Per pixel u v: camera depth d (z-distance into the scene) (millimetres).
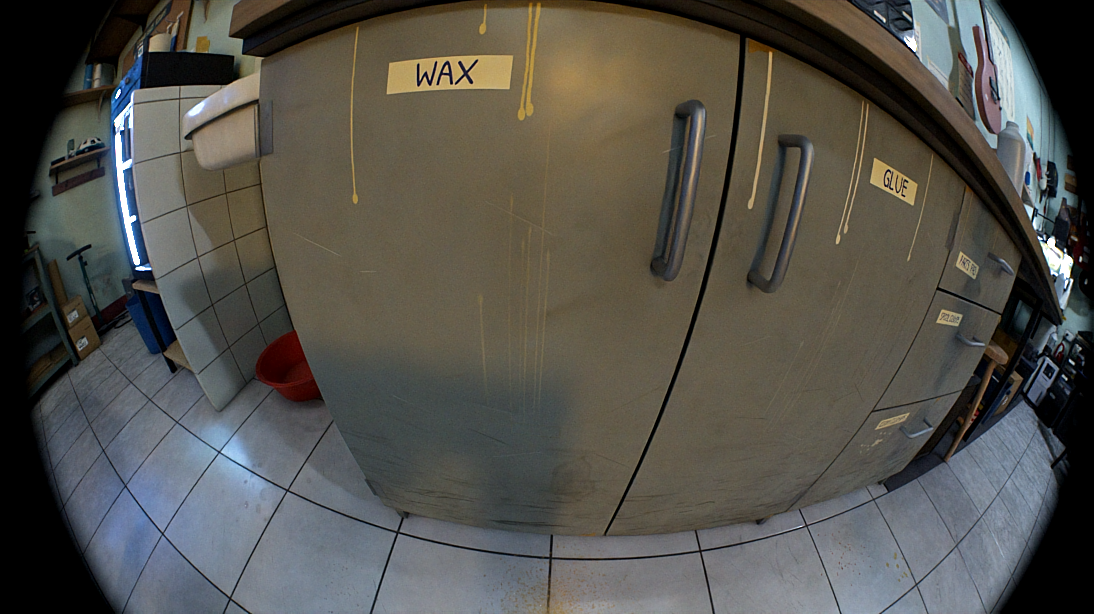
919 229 181
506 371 272
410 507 427
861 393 286
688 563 447
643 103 170
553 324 248
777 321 239
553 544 494
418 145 186
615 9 139
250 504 394
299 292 243
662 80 161
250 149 341
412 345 263
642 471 341
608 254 219
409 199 204
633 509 390
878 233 191
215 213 532
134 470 247
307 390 690
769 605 329
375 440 339
